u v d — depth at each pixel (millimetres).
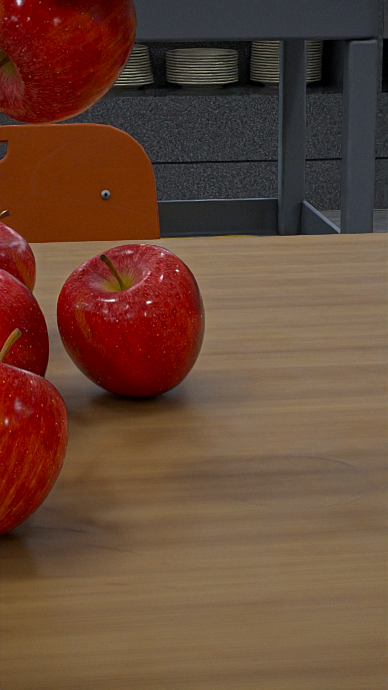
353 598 573
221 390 826
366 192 2005
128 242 1205
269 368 867
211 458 722
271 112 5536
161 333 778
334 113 5567
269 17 1933
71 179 1362
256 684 509
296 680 512
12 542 626
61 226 1361
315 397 814
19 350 739
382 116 5593
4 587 583
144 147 5505
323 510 659
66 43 644
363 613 561
